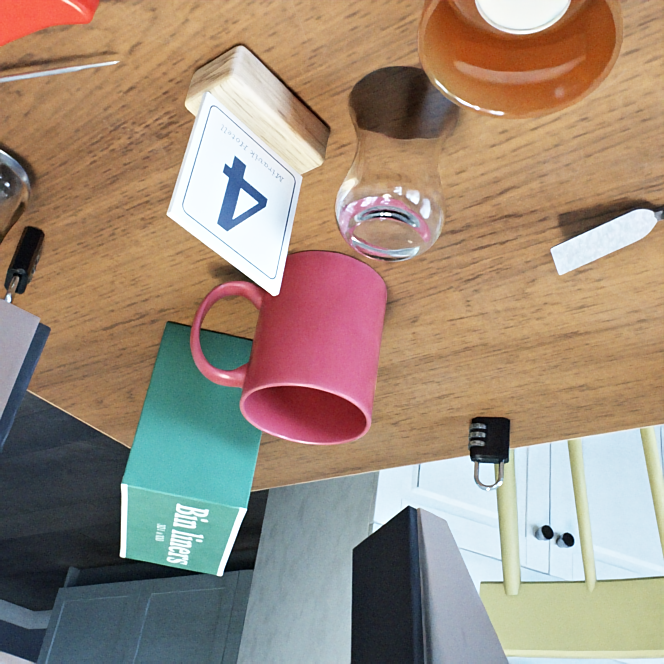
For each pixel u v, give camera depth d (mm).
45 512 3451
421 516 146
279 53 436
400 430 766
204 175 410
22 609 4882
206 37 434
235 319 649
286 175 459
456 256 552
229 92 427
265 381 522
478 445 712
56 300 661
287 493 2099
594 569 921
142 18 429
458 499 1707
